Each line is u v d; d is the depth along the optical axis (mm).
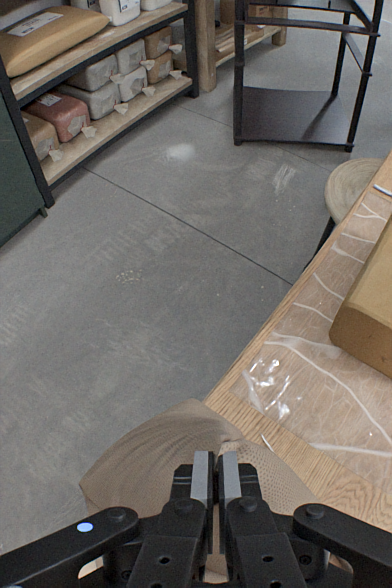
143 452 258
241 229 1527
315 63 2221
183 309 1359
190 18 1650
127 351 1290
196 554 89
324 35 2466
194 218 1568
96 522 103
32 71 1313
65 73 1343
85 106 1643
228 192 1634
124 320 1349
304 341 398
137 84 1779
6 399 1219
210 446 164
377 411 355
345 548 87
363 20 1290
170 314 1352
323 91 1943
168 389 1216
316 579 98
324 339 397
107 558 101
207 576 289
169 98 1874
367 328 340
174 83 1907
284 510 175
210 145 1803
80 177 1739
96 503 298
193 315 1345
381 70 2190
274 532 96
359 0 2964
